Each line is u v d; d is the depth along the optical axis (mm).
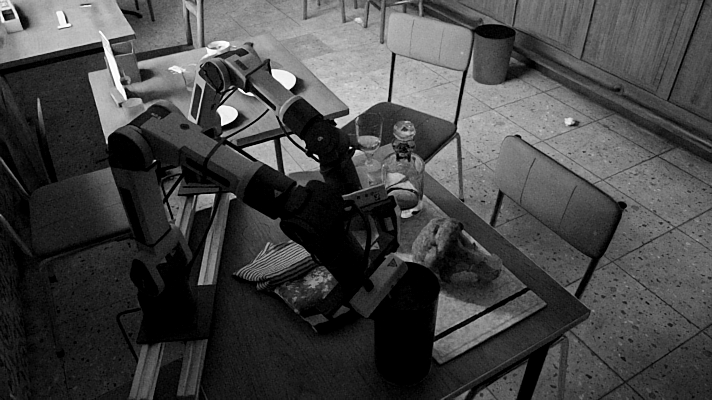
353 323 1021
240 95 1743
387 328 831
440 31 2008
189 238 1218
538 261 2164
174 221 1265
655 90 2773
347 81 3435
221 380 933
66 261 2233
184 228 1199
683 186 2515
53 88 3484
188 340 963
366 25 4108
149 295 917
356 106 3181
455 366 942
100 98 1757
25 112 3244
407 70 3536
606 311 1958
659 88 2737
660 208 2396
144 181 795
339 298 754
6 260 2059
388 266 728
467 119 3034
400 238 1194
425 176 1377
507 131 2926
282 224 679
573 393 1707
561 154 2744
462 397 1709
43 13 2422
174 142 685
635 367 1773
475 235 1201
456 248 997
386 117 2183
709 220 2325
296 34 4062
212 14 4453
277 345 987
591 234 1231
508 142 1396
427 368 912
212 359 966
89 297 2076
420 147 2015
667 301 1985
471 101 3193
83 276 2164
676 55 2599
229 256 1170
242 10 4505
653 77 2756
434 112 3103
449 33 1990
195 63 1945
